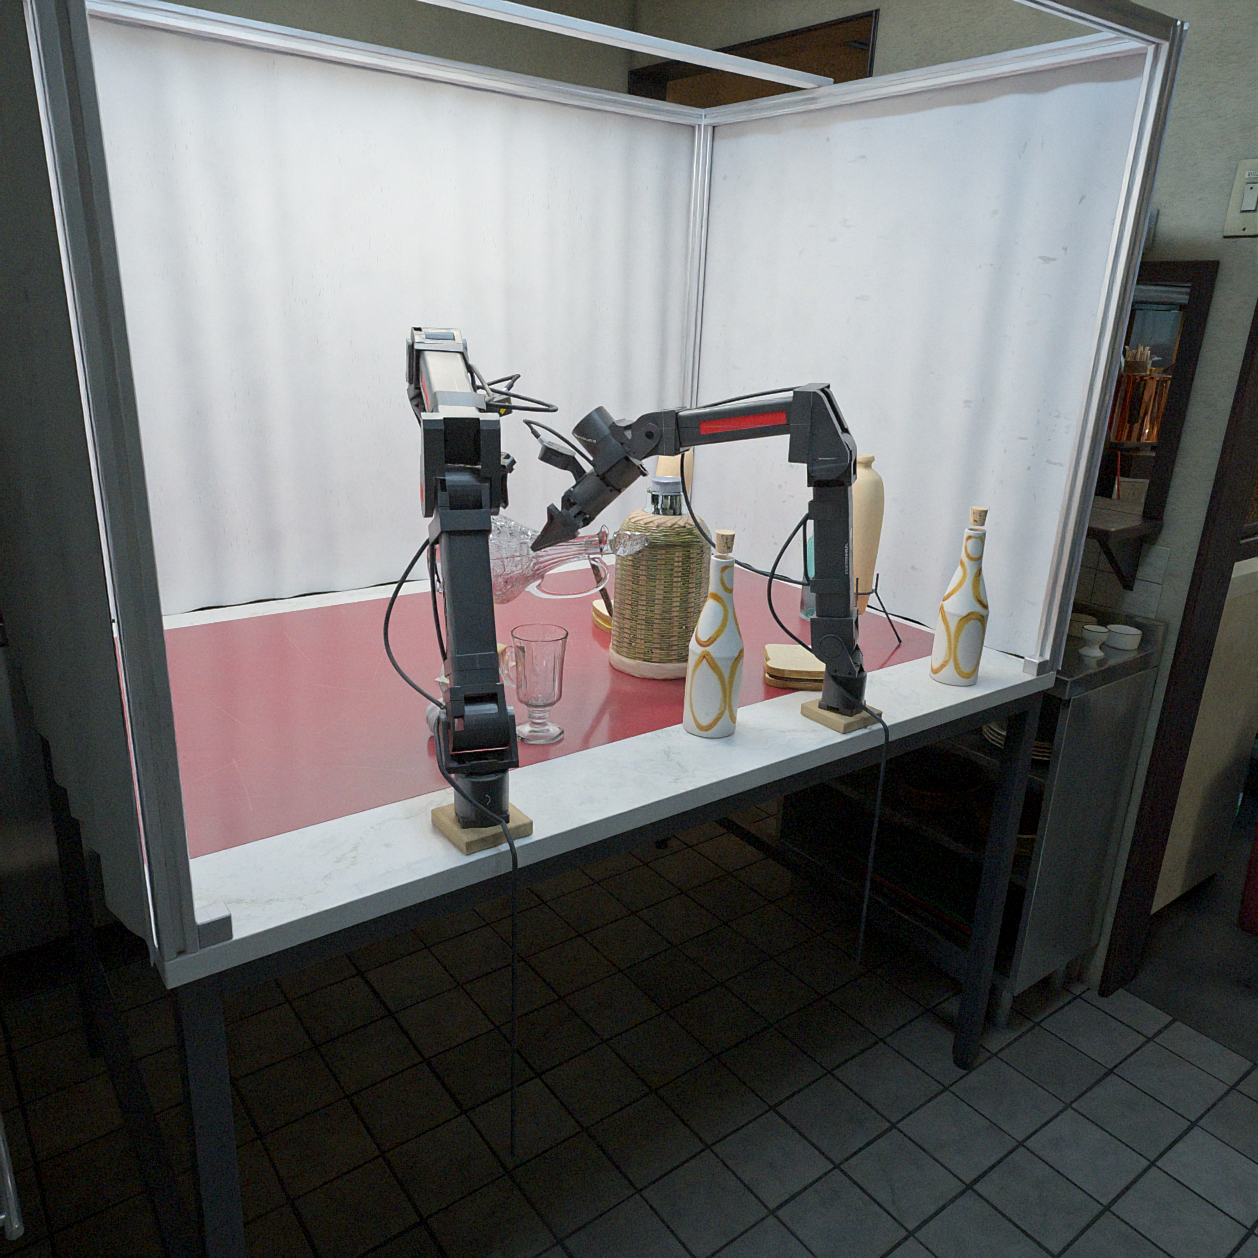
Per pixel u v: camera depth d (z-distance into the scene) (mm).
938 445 1831
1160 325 4545
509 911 2375
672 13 2742
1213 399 1809
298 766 1241
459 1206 1611
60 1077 1840
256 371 1766
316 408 1845
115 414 742
